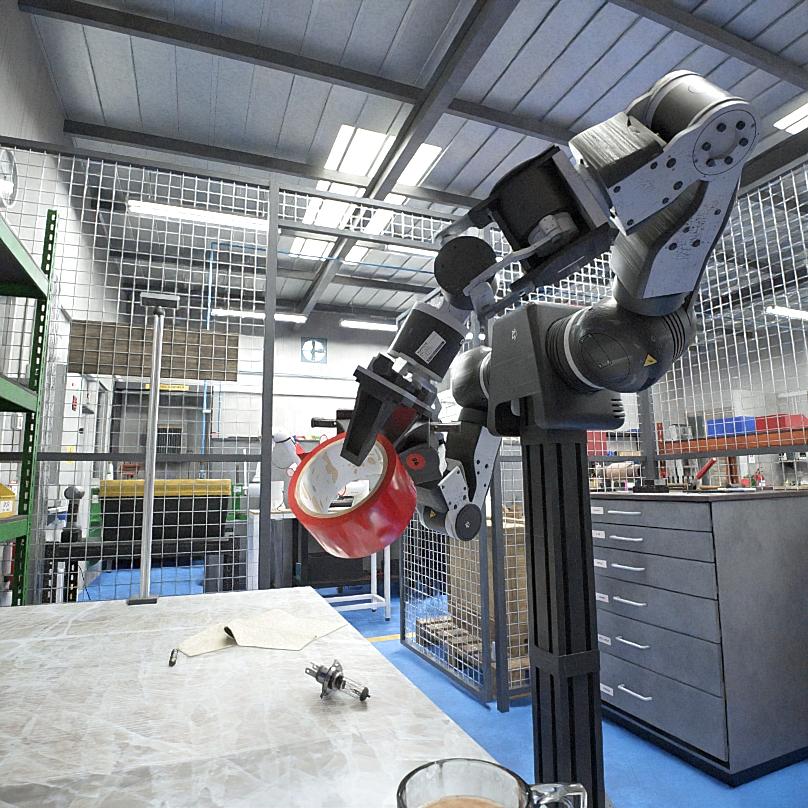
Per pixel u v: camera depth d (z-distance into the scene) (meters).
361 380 0.413
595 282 6.636
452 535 0.771
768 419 2.505
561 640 0.619
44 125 3.170
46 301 1.794
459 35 2.858
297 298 7.354
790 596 1.816
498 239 5.679
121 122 3.687
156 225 5.188
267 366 2.103
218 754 0.513
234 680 0.713
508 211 0.445
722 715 1.632
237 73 3.272
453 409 8.656
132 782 0.460
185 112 3.612
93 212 4.712
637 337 0.506
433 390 0.483
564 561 0.644
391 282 6.799
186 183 4.494
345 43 3.061
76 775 0.468
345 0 2.772
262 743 0.536
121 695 0.657
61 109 3.494
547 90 3.466
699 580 1.743
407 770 0.482
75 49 3.023
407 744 0.532
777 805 1.519
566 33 3.000
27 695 0.650
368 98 3.497
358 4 2.798
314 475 0.466
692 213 0.428
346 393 7.980
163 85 3.349
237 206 4.859
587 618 0.644
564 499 0.649
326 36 3.007
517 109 3.620
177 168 2.089
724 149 0.387
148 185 4.465
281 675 0.732
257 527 3.560
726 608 1.692
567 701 0.610
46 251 1.815
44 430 1.801
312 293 6.660
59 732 0.552
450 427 0.600
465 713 2.259
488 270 0.424
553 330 0.634
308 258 6.093
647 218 0.417
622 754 1.872
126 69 3.199
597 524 2.215
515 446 5.748
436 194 4.635
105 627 0.976
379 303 7.687
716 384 9.975
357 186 4.386
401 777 0.471
